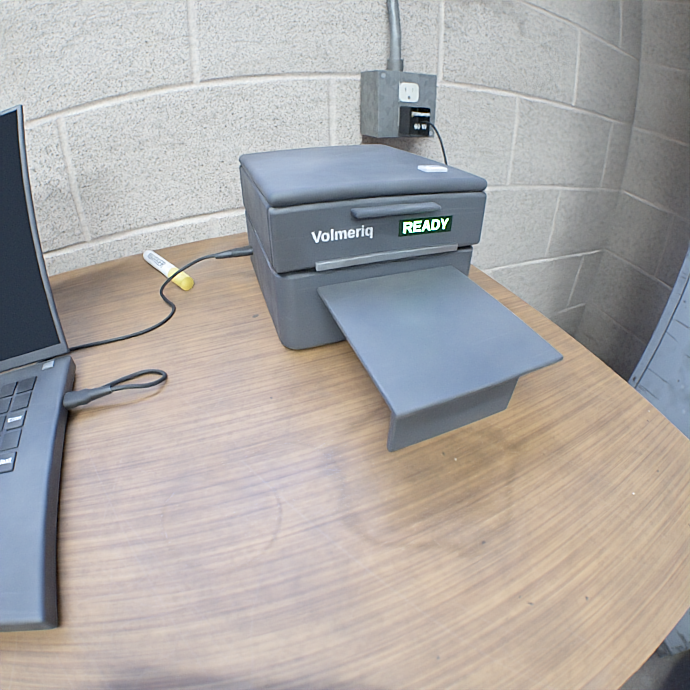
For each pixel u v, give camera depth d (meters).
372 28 0.459
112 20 0.336
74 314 0.382
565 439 0.227
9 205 0.235
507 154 0.668
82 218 0.474
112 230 0.500
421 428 0.227
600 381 0.271
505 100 0.596
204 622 0.142
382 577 0.164
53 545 0.156
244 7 0.389
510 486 0.202
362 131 0.536
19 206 0.239
